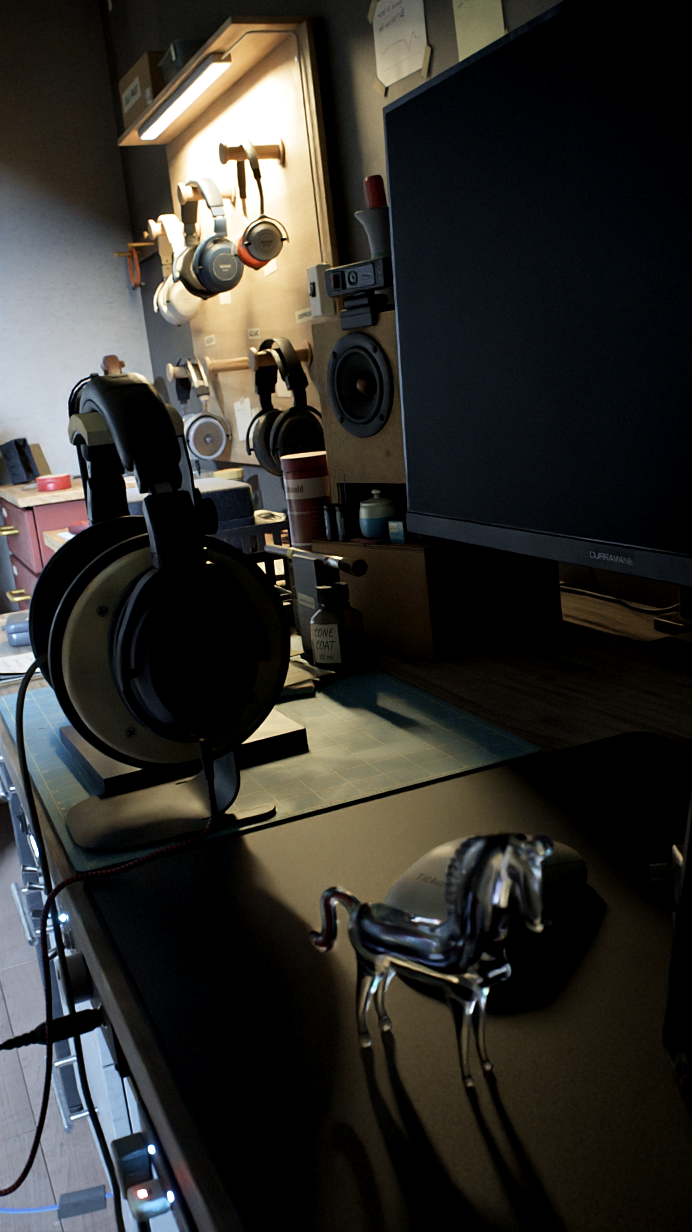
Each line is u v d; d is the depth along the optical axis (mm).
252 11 1906
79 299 2910
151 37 2464
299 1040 474
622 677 938
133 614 606
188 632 615
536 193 783
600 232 724
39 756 895
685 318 662
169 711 620
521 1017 472
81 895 643
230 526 1729
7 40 2751
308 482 1171
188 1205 422
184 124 2221
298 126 1735
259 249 1767
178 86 1931
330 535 1144
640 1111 406
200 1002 511
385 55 1505
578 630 1107
